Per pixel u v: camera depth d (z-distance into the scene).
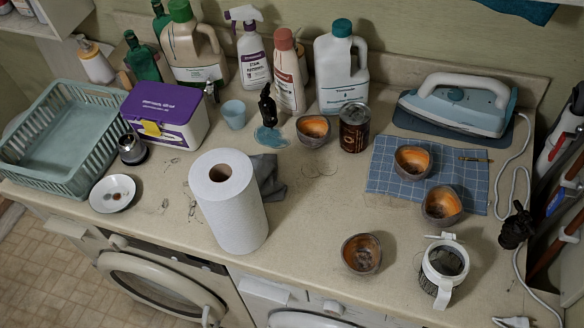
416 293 0.914
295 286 0.984
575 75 1.072
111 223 1.076
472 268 0.934
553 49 1.038
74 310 1.924
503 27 1.036
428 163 1.051
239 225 0.895
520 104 1.170
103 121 1.273
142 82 1.171
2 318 1.931
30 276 2.037
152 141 1.195
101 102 1.266
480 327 0.865
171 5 1.119
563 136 0.829
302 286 0.968
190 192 1.108
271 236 1.018
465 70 1.143
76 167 1.055
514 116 1.155
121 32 1.474
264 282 1.102
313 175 1.106
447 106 1.107
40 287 2.001
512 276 0.917
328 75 1.093
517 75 1.107
